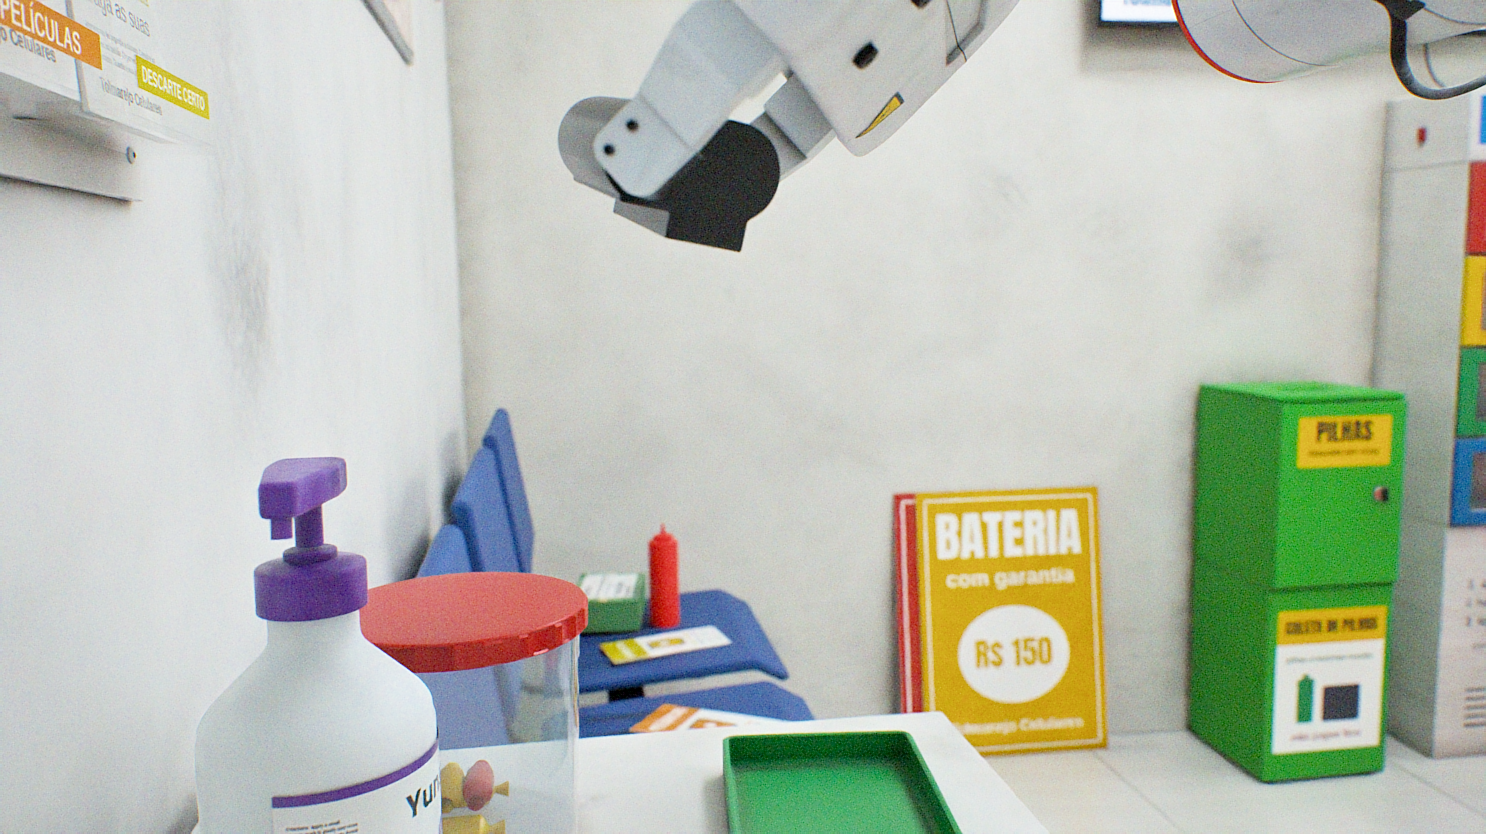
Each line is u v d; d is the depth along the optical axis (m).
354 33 1.179
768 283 2.397
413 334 1.556
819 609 2.499
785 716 1.644
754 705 1.692
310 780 0.337
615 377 2.369
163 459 0.571
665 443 2.402
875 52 0.261
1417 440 2.506
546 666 1.988
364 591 0.365
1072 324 2.515
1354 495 2.319
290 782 0.336
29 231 0.432
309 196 0.930
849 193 2.403
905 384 2.471
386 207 1.352
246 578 0.712
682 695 1.756
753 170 0.294
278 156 0.831
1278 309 2.587
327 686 0.350
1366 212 2.593
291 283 0.856
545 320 2.333
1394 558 2.350
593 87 2.296
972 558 2.516
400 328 1.431
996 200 2.455
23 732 0.416
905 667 2.498
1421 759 2.496
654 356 2.377
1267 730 2.362
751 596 2.471
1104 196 2.492
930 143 2.418
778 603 2.483
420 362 1.623
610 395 2.372
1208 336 2.568
